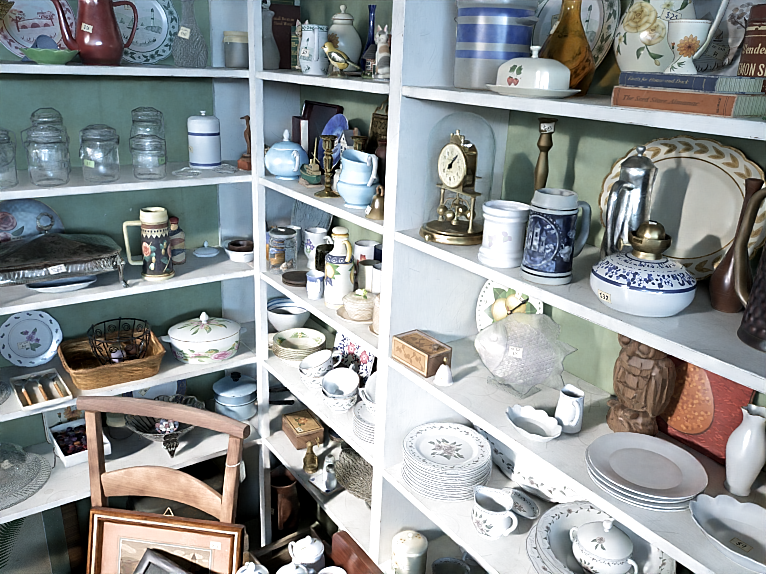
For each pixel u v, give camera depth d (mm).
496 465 1518
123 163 1913
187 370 1921
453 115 1311
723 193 1032
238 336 2018
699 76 760
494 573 1220
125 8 1784
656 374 1077
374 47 1489
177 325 2003
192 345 1926
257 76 1723
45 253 1634
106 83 1824
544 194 1002
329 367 1813
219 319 2035
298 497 2453
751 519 911
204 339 1930
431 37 1226
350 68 1733
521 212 1080
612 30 1132
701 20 784
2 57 1670
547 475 1417
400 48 1202
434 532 1681
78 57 1766
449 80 1279
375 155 1432
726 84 753
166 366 1940
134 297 2050
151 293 2078
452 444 1470
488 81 1158
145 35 1824
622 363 1116
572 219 1008
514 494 1415
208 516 2103
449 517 1353
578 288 1024
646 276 895
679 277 899
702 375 1098
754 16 814
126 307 2045
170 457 1972
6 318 1858
